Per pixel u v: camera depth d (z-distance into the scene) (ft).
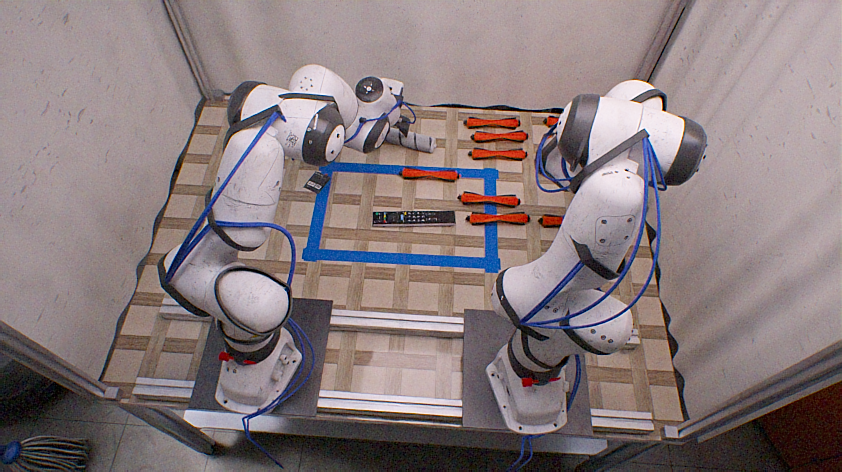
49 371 3.559
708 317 3.996
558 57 5.257
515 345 3.671
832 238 2.762
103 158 4.160
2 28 3.096
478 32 5.033
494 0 4.758
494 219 4.994
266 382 3.877
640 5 4.699
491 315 4.399
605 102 2.623
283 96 3.045
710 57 4.149
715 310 3.904
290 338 4.206
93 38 3.945
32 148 3.413
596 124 2.592
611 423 3.979
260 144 2.859
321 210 5.109
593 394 4.223
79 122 3.854
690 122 2.572
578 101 2.641
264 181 2.910
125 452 6.240
